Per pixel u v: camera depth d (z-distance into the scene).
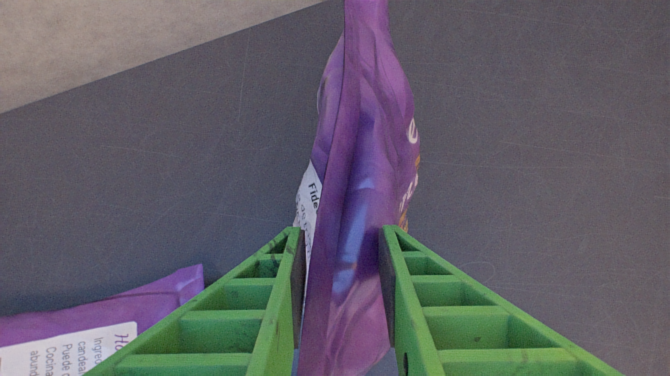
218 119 0.395
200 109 0.399
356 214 0.136
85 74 0.738
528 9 0.429
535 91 0.399
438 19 0.427
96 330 0.297
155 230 0.362
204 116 0.397
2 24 0.612
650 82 0.400
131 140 0.390
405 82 0.183
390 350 0.328
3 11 0.597
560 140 0.382
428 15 0.429
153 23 0.704
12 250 0.359
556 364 0.071
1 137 0.393
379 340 0.148
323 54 0.416
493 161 0.377
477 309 0.086
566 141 0.382
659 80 0.400
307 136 0.388
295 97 0.401
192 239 0.359
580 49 0.413
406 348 0.088
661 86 0.398
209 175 0.377
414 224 0.360
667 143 0.379
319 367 0.122
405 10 0.432
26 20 0.620
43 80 0.716
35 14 0.618
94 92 0.407
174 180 0.376
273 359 0.077
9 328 0.296
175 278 0.322
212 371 0.072
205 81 0.409
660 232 0.354
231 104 0.400
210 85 0.407
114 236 0.361
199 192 0.372
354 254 0.134
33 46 0.658
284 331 0.092
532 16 0.426
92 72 0.740
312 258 0.119
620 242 0.352
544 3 0.431
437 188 0.370
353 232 0.135
